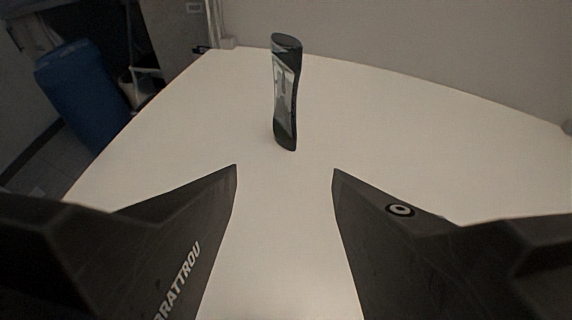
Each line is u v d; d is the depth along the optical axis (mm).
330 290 191
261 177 269
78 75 830
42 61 821
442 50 368
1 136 1029
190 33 646
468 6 294
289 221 235
